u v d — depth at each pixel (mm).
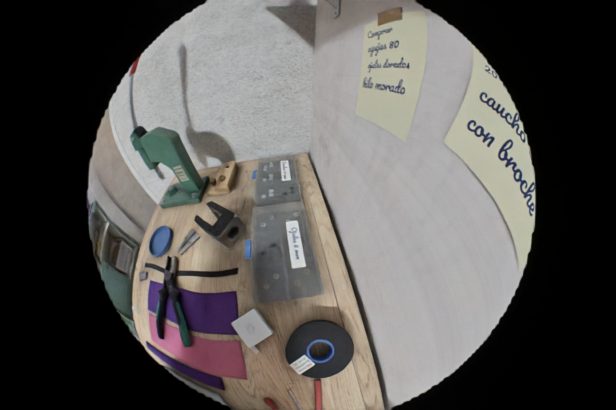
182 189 325
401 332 101
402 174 112
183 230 257
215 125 359
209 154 427
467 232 53
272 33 195
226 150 439
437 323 59
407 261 111
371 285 182
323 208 323
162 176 260
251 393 60
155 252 200
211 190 328
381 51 80
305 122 434
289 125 431
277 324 163
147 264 174
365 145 165
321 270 230
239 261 230
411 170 100
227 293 186
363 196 192
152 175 383
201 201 321
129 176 653
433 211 82
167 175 418
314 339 138
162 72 146
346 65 150
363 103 142
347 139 211
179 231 253
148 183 398
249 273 217
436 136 68
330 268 232
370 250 184
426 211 89
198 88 250
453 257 62
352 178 218
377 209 161
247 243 227
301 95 360
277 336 150
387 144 124
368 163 166
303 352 123
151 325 82
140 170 335
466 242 53
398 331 106
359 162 188
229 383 66
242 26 153
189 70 195
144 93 153
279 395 68
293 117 412
